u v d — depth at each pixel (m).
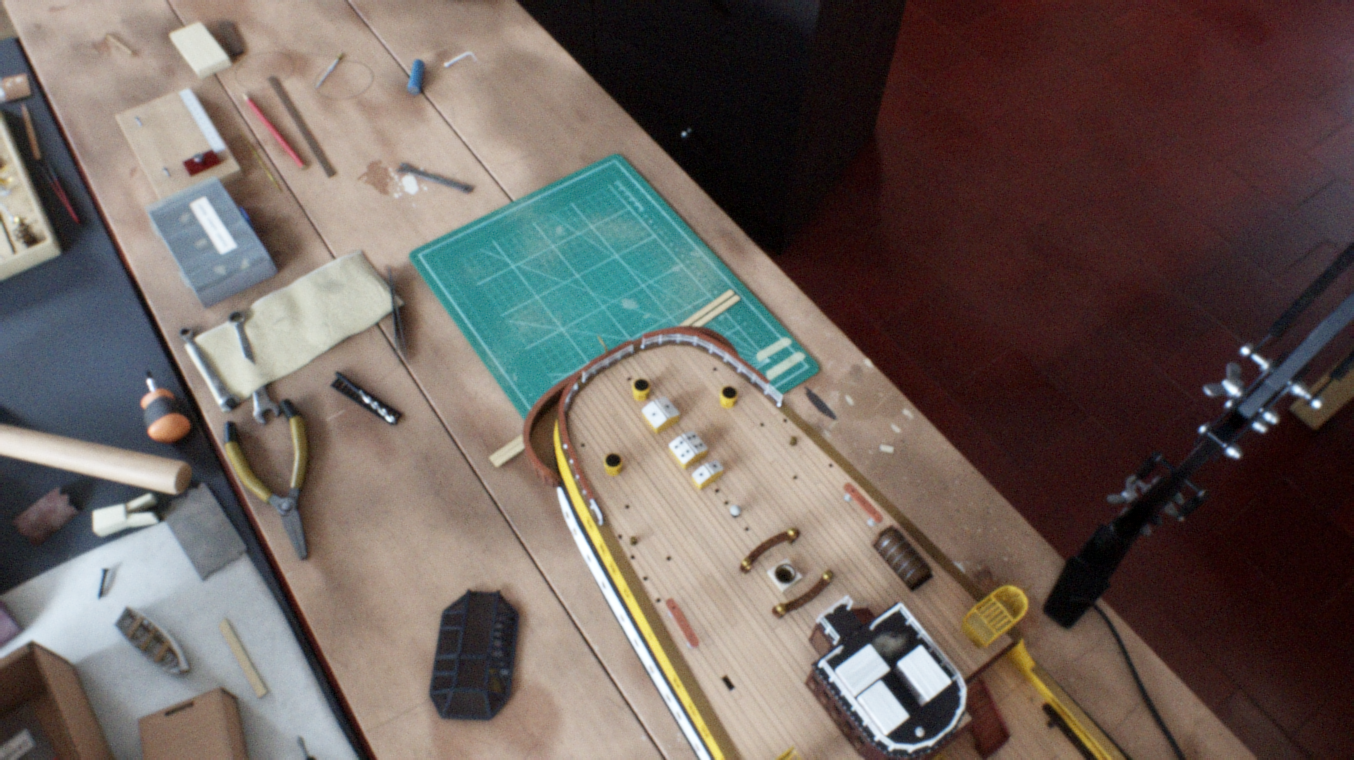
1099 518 1.684
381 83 1.133
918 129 2.231
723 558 0.555
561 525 0.821
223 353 0.914
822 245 2.028
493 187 1.041
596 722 0.731
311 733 0.741
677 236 1.001
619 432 0.600
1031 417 1.798
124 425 0.893
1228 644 1.560
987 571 0.802
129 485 0.858
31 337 0.948
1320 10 2.516
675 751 0.720
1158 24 2.467
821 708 0.508
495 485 0.841
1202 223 2.079
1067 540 1.660
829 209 2.086
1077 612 0.778
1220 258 2.024
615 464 0.575
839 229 2.054
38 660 0.707
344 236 0.999
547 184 1.044
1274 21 2.484
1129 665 0.754
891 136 2.216
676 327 0.667
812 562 0.554
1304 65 2.386
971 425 1.787
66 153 1.092
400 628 0.769
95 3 1.216
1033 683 0.540
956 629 0.533
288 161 1.060
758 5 1.539
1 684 0.714
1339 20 2.493
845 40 1.686
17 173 1.057
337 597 0.783
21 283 0.986
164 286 0.960
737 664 0.521
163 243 0.992
